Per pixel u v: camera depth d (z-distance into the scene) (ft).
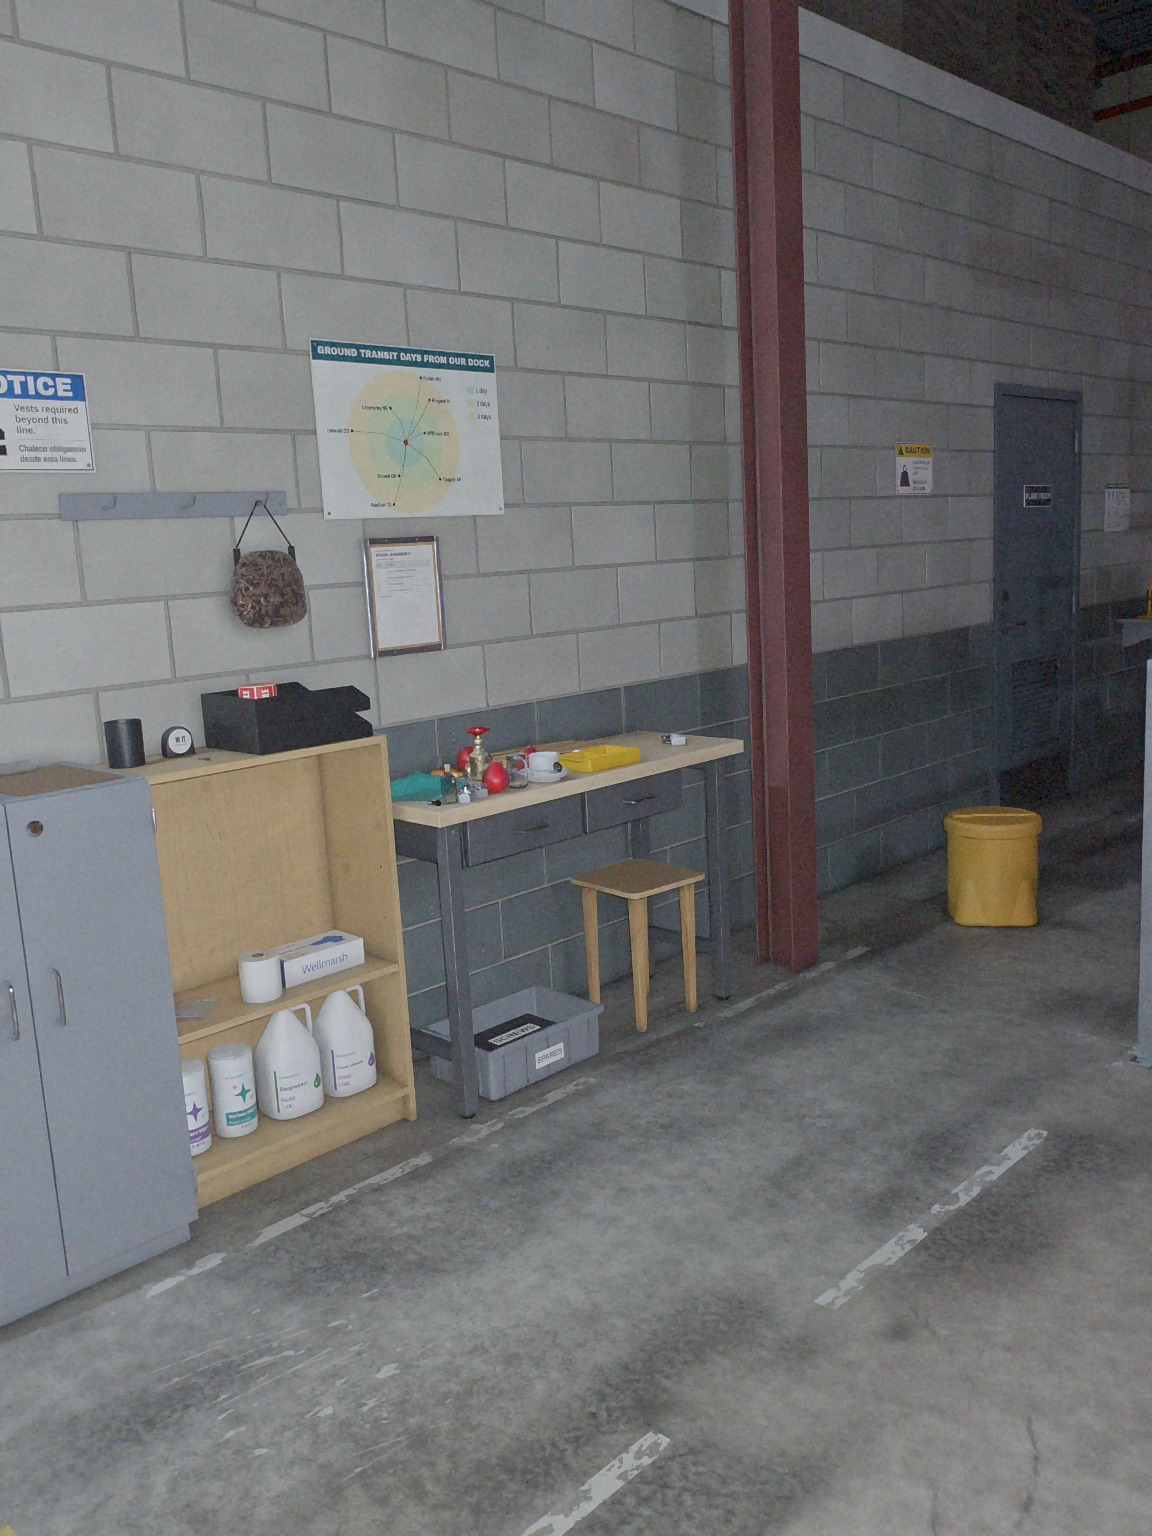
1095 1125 10.213
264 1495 6.664
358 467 11.193
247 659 10.583
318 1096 10.555
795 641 13.586
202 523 10.193
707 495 14.667
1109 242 21.747
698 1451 6.809
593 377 13.199
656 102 13.508
